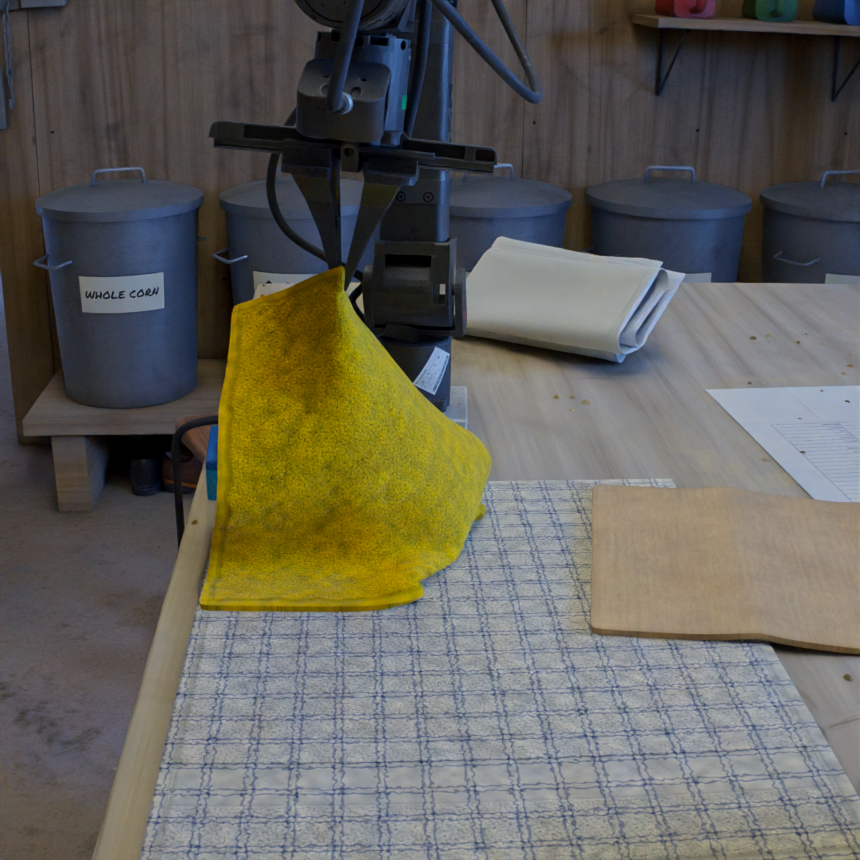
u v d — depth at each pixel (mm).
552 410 1091
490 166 740
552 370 1198
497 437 1029
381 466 759
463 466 812
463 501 803
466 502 807
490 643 707
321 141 754
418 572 759
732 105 3076
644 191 2822
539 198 2773
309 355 756
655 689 660
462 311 1000
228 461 741
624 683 666
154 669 687
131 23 2954
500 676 674
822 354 1256
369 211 742
